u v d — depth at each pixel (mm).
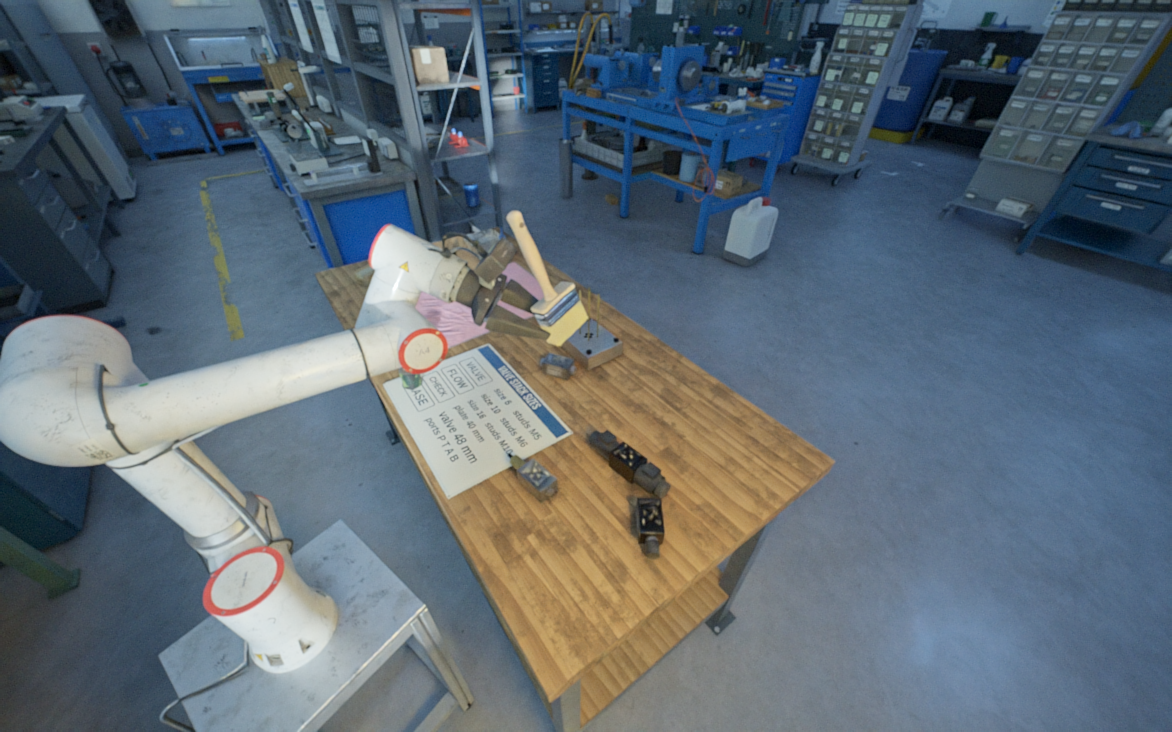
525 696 1378
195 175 5269
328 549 1012
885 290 3275
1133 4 3074
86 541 1762
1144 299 3190
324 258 2603
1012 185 4040
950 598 1606
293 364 597
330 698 799
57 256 2806
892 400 2388
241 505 748
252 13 5754
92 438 488
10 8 4427
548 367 1190
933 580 1655
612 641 713
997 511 1877
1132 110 3399
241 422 2251
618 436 1043
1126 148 3083
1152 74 3263
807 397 2404
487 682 1406
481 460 985
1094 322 2964
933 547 1754
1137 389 2461
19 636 1502
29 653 1463
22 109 3450
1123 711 1354
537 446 1016
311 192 2273
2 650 1470
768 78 4980
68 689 1388
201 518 745
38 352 525
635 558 818
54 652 1466
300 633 817
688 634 1337
